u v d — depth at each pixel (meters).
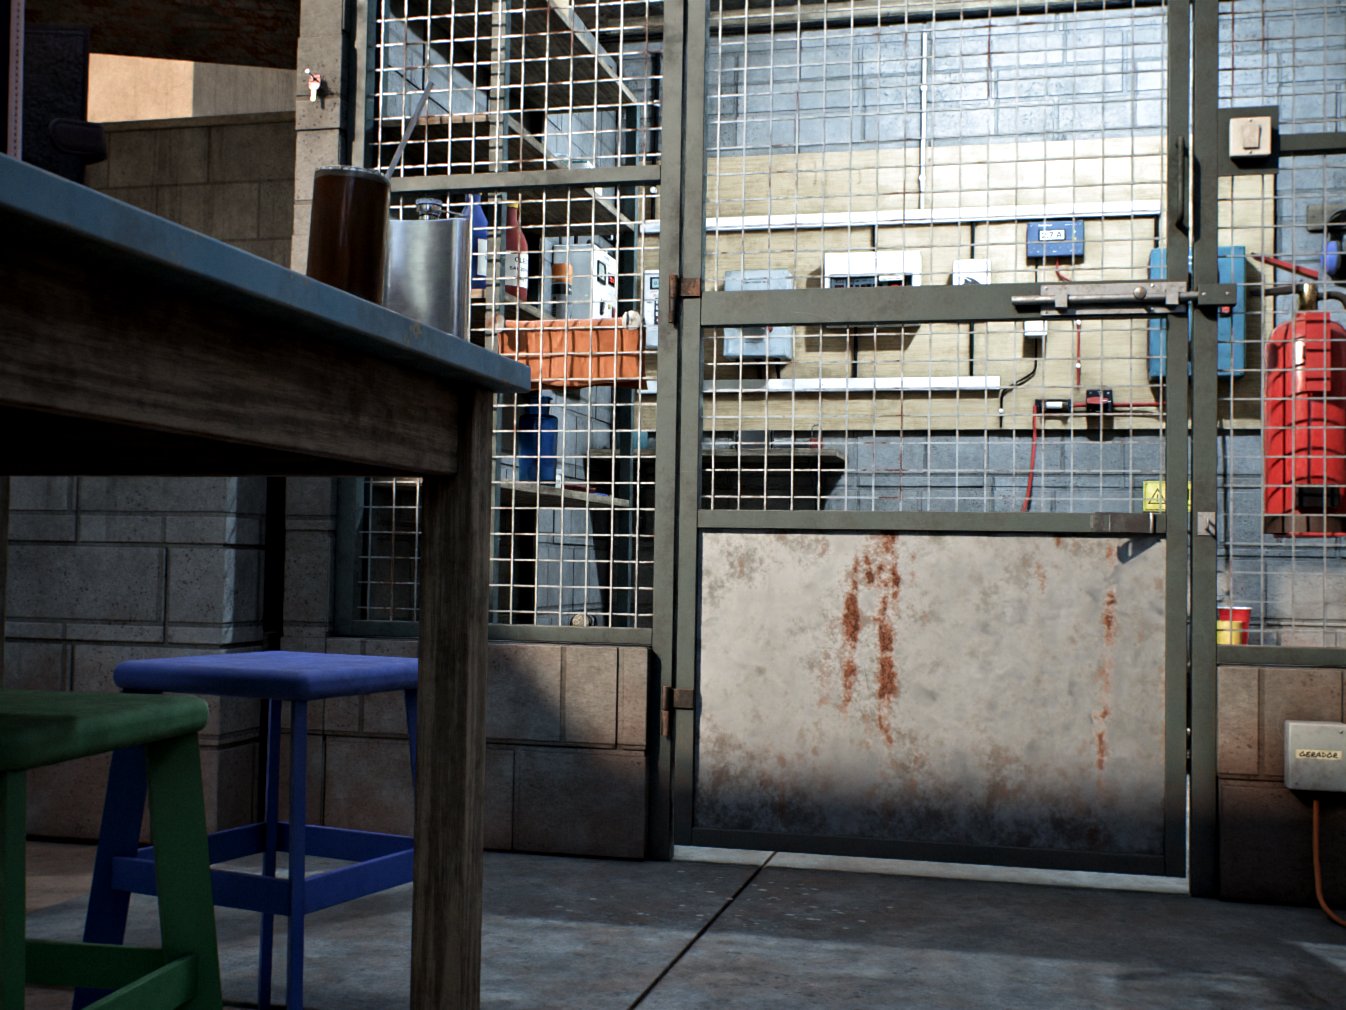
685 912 2.352
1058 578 2.624
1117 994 1.938
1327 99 4.350
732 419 4.718
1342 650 2.495
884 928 2.271
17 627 2.903
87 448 1.395
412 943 1.283
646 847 2.754
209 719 2.795
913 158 4.615
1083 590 2.613
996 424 4.521
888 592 2.694
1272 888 2.477
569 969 2.011
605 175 2.841
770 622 2.743
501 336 2.969
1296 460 2.593
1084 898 2.504
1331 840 2.459
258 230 5.278
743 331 4.603
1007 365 4.520
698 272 2.790
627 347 2.905
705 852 2.847
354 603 2.938
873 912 2.375
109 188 5.431
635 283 3.985
